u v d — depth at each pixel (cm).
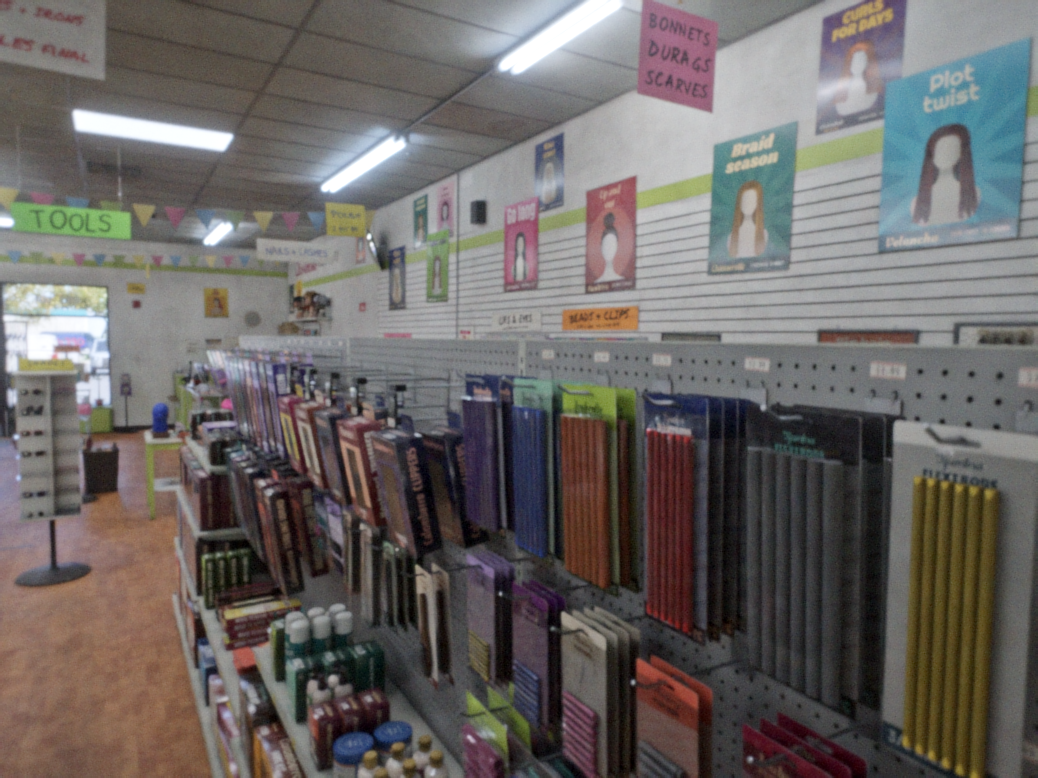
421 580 155.2
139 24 392.1
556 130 565.9
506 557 150.4
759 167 390.2
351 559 204.4
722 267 415.7
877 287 332.8
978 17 291.4
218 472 341.6
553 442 110.1
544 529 109.7
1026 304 278.9
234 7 368.9
